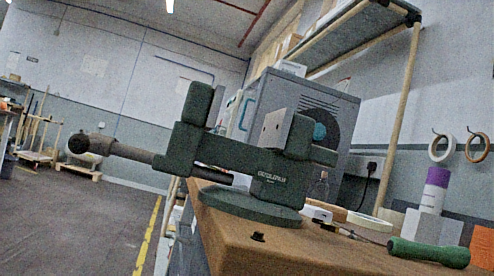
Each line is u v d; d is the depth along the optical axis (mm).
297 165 452
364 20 1436
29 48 4986
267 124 505
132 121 5382
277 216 405
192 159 411
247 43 5685
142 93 5418
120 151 427
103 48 5278
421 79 1247
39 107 5045
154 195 5182
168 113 5511
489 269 475
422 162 1127
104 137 423
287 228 413
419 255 416
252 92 1634
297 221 432
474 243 517
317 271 282
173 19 5463
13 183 3131
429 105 1166
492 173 818
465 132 963
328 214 602
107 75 5295
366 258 355
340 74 1991
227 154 437
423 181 1097
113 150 425
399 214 979
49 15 5050
